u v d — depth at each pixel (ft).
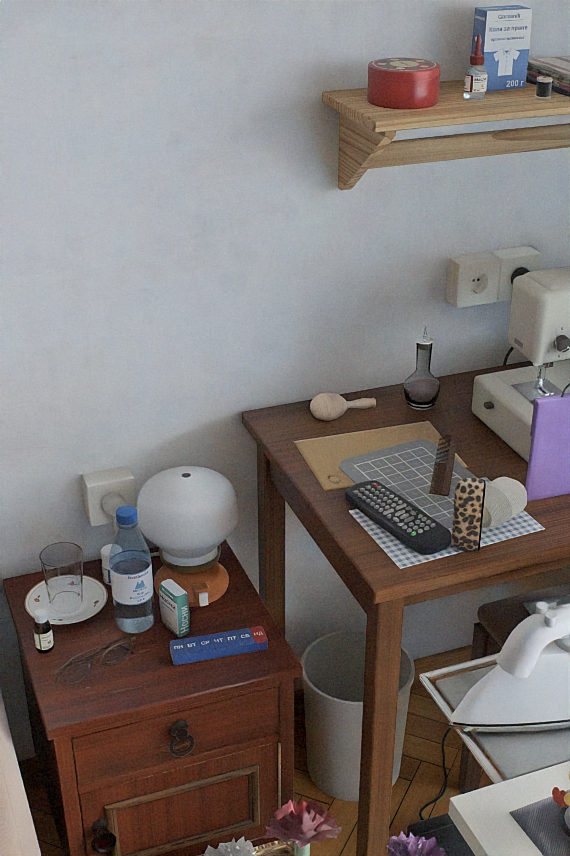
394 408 6.633
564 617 3.812
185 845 6.194
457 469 6.026
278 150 6.037
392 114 5.543
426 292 6.772
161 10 5.494
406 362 6.949
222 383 6.557
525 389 6.279
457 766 7.496
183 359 6.398
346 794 7.205
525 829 3.486
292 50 5.817
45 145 5.591
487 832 3.481
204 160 5.917
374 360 6.859
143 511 6.076
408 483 5.906
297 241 6.319
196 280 6.209
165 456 6.642
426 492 5.831
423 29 6.016
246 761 6.097
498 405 6.222
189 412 6.566
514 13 5.837
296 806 3.195
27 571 6.660
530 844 3.439
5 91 5.407
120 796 5.888
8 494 6.388
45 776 6.638
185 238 6.075
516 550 5.403
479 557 5.355
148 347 6.288
